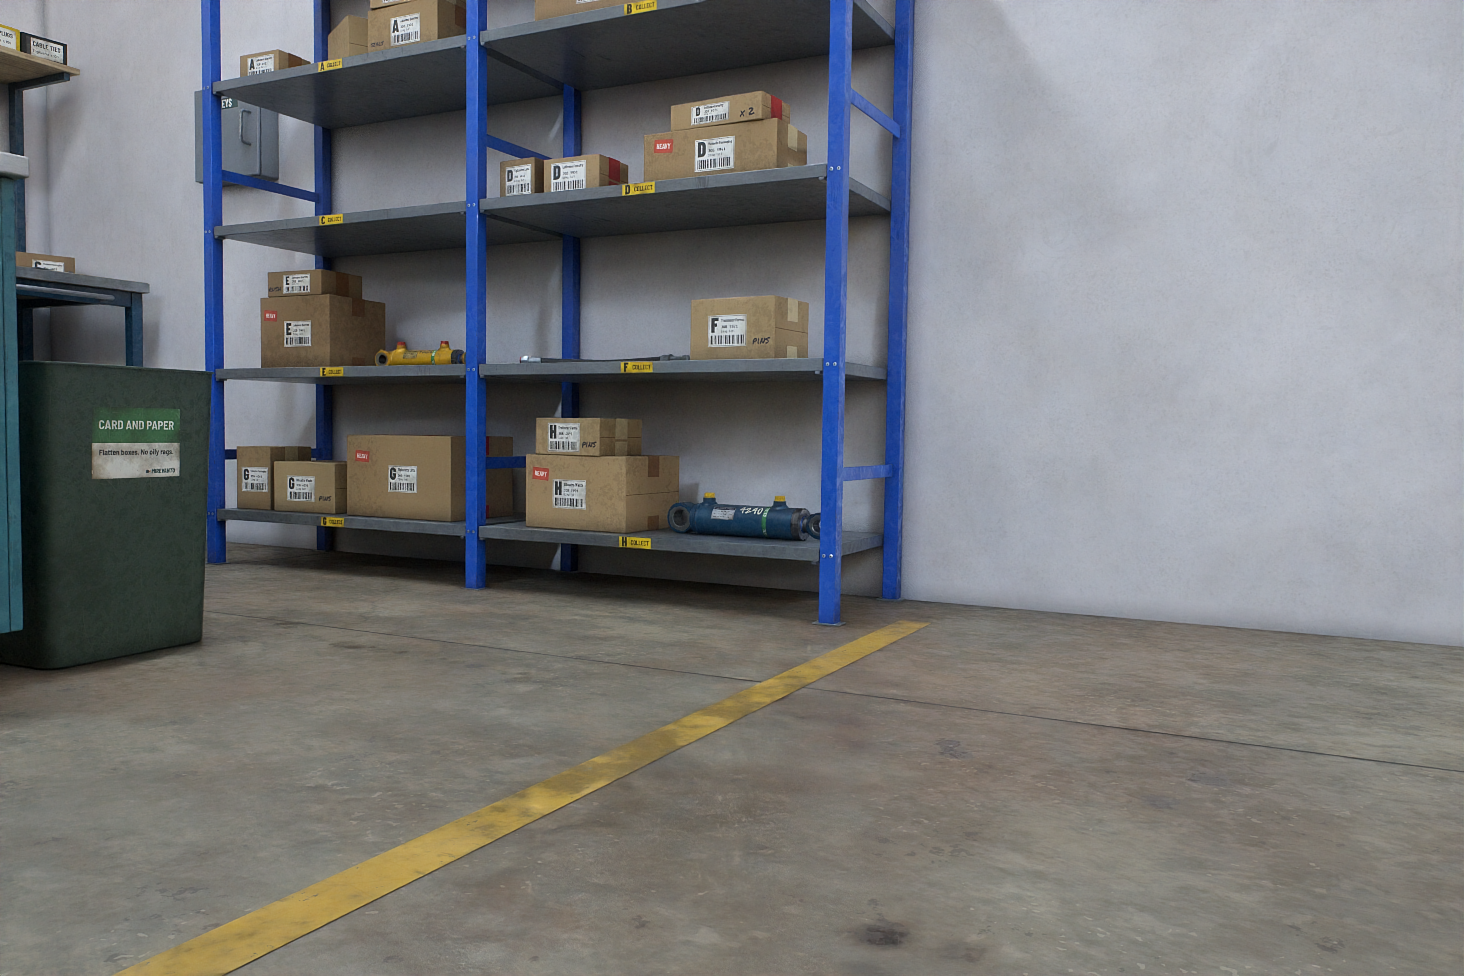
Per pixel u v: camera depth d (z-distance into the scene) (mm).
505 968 842
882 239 2727
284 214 3653
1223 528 2405
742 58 2798
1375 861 1081
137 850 1064
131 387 1911
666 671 1884
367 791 1245
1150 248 2448
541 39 2682
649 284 3033
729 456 2944
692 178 2462
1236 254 2371
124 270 4033
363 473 3015
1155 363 2454
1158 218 2438
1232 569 2401
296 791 1242
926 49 2657
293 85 3074
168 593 2006
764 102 2433
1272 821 1190
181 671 1832
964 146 2625
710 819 1171
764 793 1258
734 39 2663
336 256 3515
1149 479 2470
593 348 3125
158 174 3927
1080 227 2514
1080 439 2533
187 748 1399
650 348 3040
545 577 3046
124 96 3992
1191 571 2438
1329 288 2295
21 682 1739
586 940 890
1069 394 2540
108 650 1905
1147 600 2482
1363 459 2280
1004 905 968
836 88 2296
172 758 1357
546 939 891
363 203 3494
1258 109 2340
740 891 989
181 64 3849
